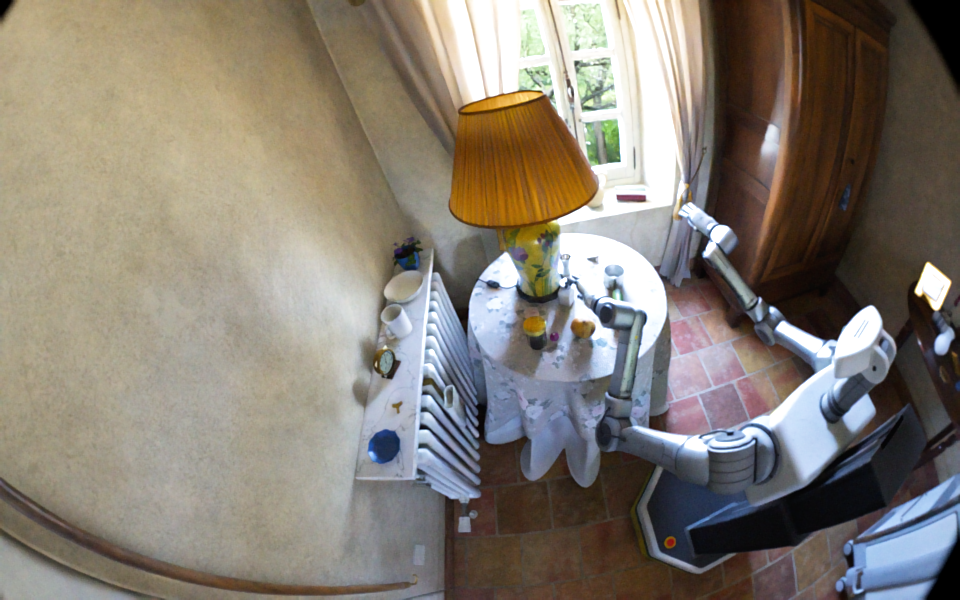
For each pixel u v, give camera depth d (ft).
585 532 3.602
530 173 2.280
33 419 0.302
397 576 2.444
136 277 0.969
